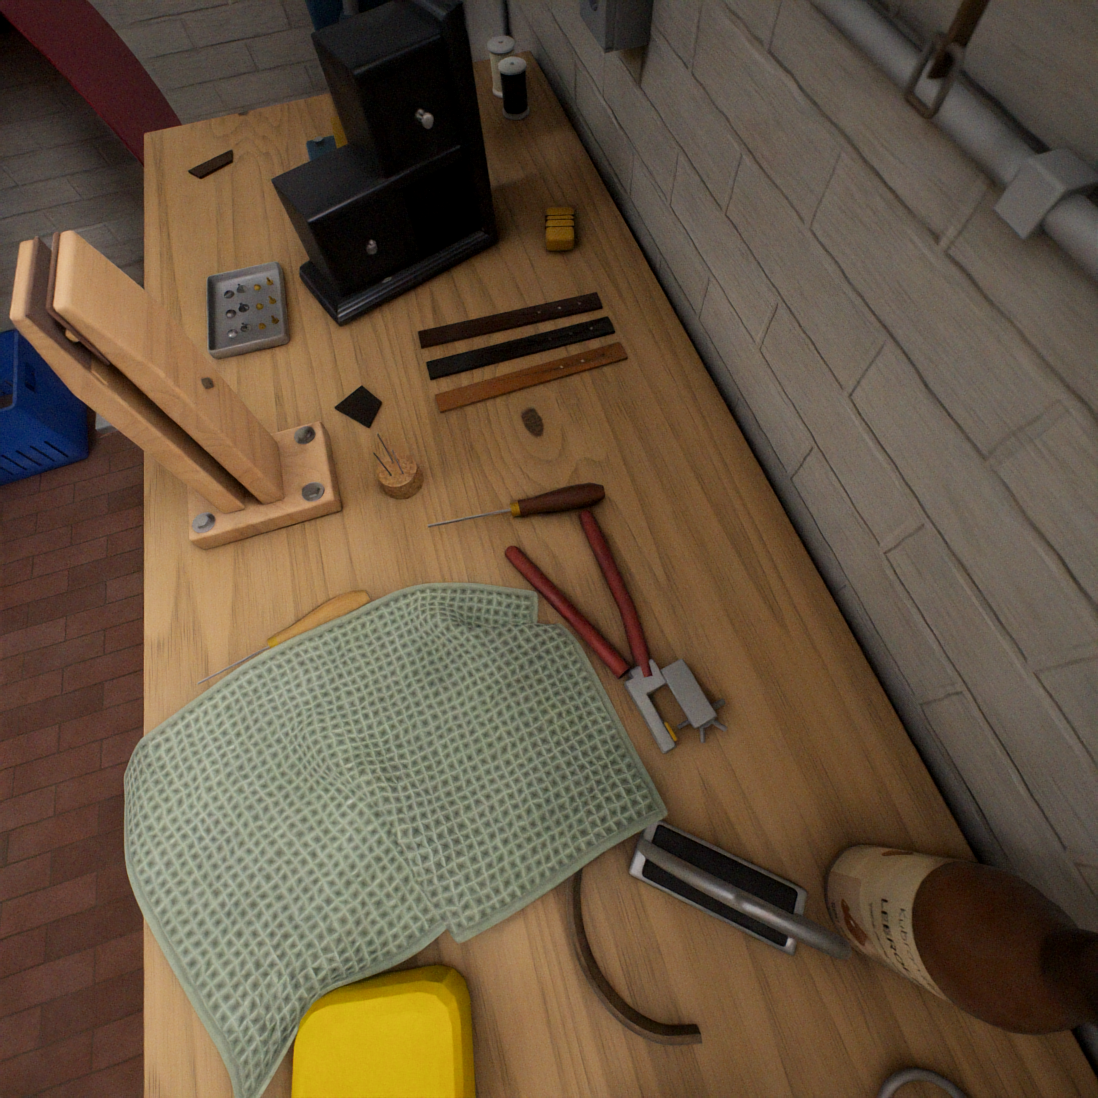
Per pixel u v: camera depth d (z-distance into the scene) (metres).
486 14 1.140
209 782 0.447
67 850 1.252
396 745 0.456
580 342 0.632
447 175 0.670
